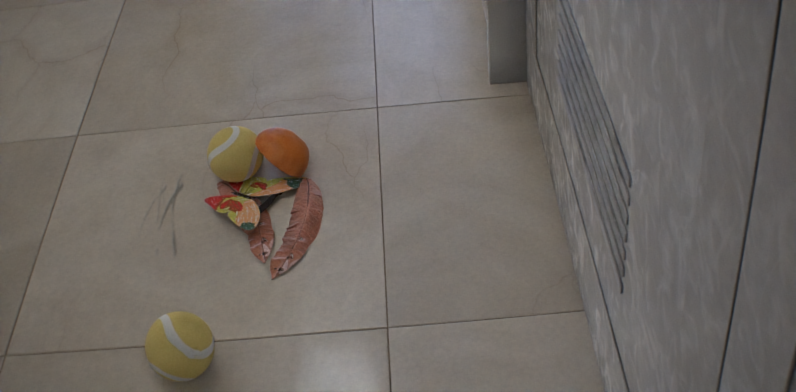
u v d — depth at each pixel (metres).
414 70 1.444
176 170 1.308
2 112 1.454
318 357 1.041
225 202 1.229
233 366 1.040
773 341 0.472
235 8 1.633
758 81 0.463
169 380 1.032
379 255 1.152
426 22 1.546
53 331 1.099
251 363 1.042
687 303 0.628
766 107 0.461
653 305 0.735
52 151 1.366
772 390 0.477
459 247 1.152
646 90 0.701
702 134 0.573
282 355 1.047
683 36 0.593
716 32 0.520
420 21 1.550
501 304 1.078
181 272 1.157
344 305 1.096
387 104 1.384
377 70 1.452
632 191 0.776
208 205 1.247
